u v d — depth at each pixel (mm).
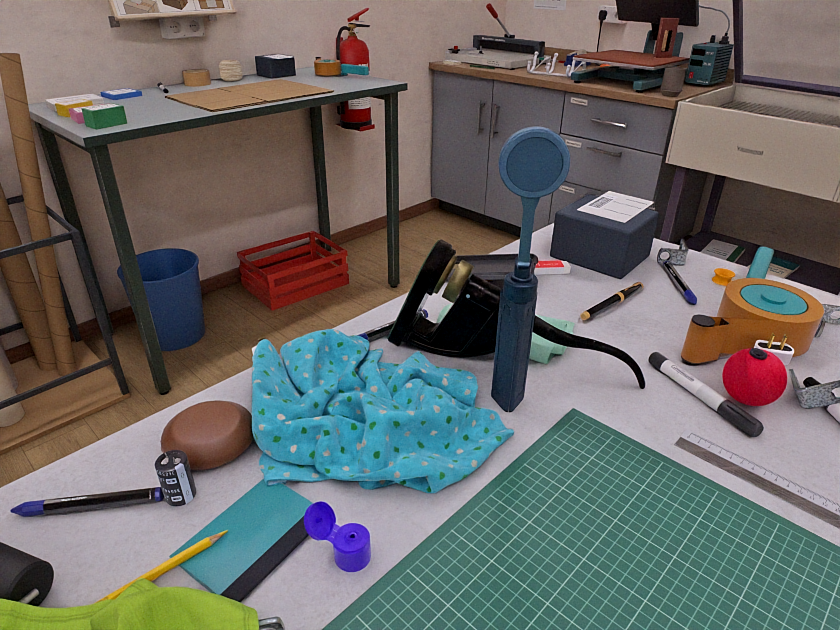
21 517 468
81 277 2211
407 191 3346
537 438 556
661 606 406
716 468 524
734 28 2336
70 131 1567
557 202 2877
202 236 2519
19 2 1765
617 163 2581
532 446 543
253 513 469
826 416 586
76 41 1914
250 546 442
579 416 580
